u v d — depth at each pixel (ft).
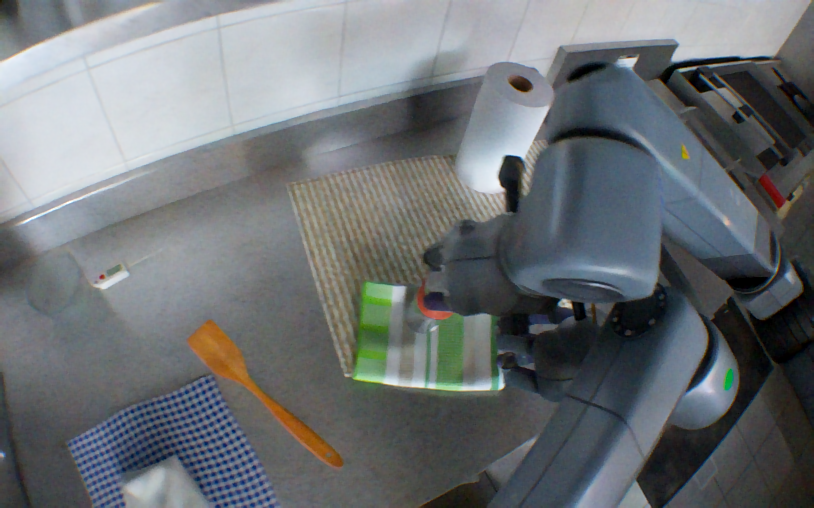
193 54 1.867
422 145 3.028
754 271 1.096
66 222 2.107
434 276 1.870
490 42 2.804
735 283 1.241
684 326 0.806
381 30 2.325
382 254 2.507
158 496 1.576
